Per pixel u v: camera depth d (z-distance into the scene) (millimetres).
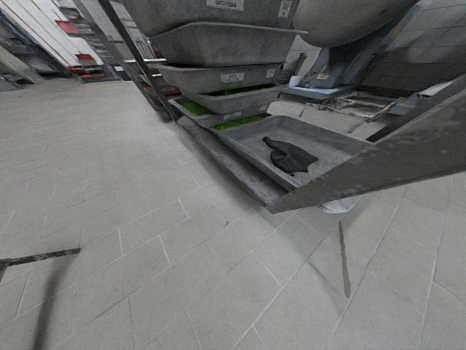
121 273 384
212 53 314
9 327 310
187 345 288
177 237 458
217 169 725
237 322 312
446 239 443
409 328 302
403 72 1656
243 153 414
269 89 484
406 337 292
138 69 893
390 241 440
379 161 79
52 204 567
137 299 343
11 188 638
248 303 335
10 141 995
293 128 616
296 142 568
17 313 328
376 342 288
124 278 376
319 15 894
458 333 296
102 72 4820
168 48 440
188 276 377
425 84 1594
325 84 1515
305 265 393
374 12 785
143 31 402
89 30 3791
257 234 462
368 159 83
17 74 2826
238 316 319
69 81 3319
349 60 1307
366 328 303
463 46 1294
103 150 884
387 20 859
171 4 249
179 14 265
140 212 532
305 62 2377
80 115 1410
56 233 474
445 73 1454
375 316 316
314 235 457
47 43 2327
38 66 3801
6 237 465
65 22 2292
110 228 485
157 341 292
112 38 4054
